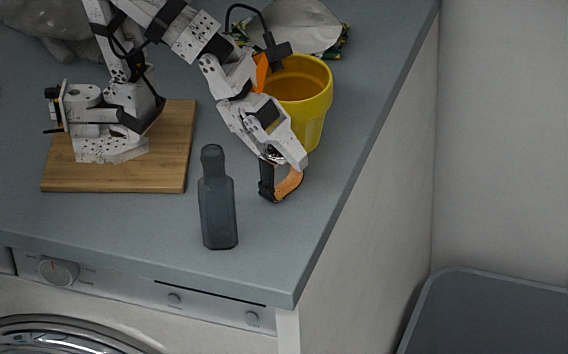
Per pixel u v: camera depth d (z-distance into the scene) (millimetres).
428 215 2345
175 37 1616
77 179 1752
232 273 1663
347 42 1967
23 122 1840
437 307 2418
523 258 2396
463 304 2435
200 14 1629
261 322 1817
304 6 1944
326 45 1930
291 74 1804
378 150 1905
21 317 1973
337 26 1964
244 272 1665
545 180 2262
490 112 2196
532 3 2036
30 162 1788
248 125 1667
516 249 2386
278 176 1779
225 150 1810
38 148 1806
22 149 1804
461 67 2151
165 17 1609
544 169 2247
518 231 2355
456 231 2395
